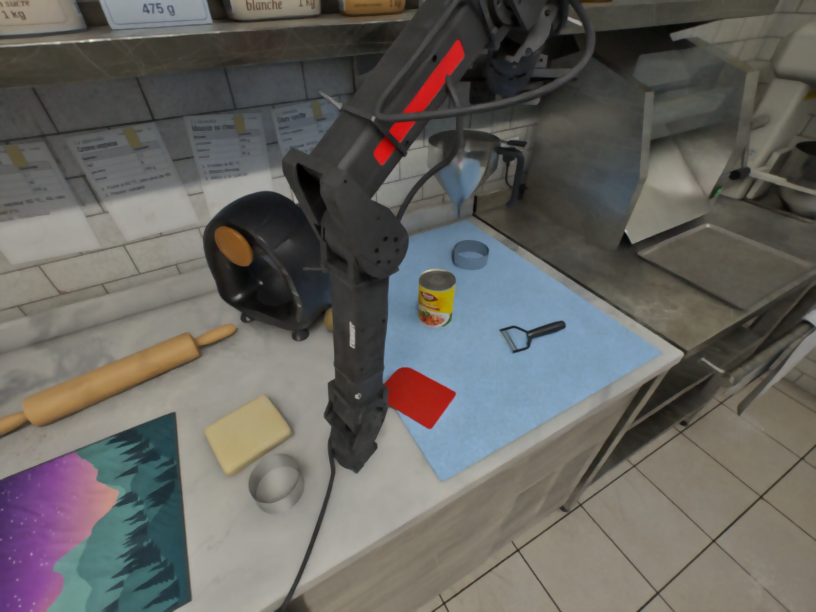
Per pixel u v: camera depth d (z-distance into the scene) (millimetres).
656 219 1028
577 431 791
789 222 1107
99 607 446
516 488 817
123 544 497
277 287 799
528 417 625
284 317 745
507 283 906
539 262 978
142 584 463
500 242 1058
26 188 670
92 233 757
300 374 711
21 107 612
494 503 780
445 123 1001
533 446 595
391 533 507
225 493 546
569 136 1004
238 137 785
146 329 816
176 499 539
